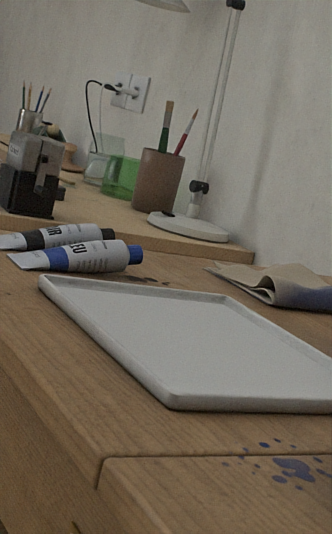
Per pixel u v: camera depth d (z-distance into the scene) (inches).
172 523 13.77
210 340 24.84
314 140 51.84
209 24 64.27
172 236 53.42
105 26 81.19
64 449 17.22
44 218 48.11
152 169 60.04
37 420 20.09
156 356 21.99
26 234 31.39
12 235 31.37
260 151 56.67
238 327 27.23
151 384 19.48
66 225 32.25
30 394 19.10
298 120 53.44
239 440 18.10
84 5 86.43
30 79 98.14
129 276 31.33
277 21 56.57
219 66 55.37
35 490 19.75
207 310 28.48
